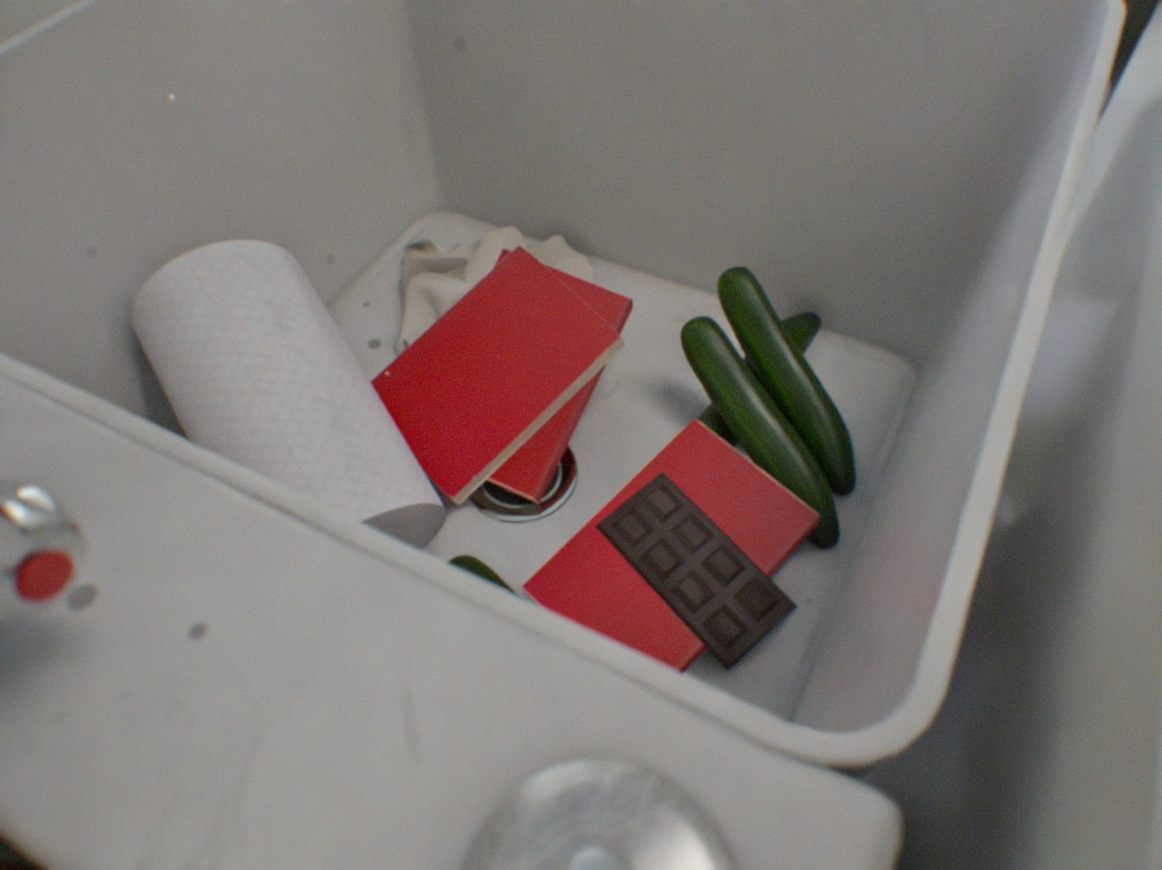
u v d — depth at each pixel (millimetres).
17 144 486
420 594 248
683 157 675
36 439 290
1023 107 529
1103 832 177
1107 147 569
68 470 281
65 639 242
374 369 724
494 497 637
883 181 610
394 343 743
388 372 633
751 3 566
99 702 230
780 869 199
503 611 243
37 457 285
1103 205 492
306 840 207
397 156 787
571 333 633
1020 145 541
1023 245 391
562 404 634
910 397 678
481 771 216
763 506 576
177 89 565
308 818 210
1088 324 401
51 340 541
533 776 214
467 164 793
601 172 725
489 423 619
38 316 528
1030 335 305
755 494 581
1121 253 389
